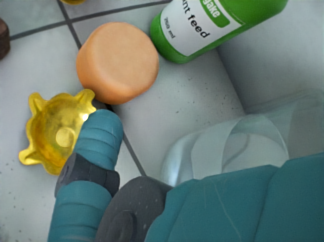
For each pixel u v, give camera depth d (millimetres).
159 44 273
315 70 271
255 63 327
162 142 267
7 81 189
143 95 264
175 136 278
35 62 205
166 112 277
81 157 77
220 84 335
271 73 316
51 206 194
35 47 207
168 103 280
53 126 185
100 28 209
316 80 275
